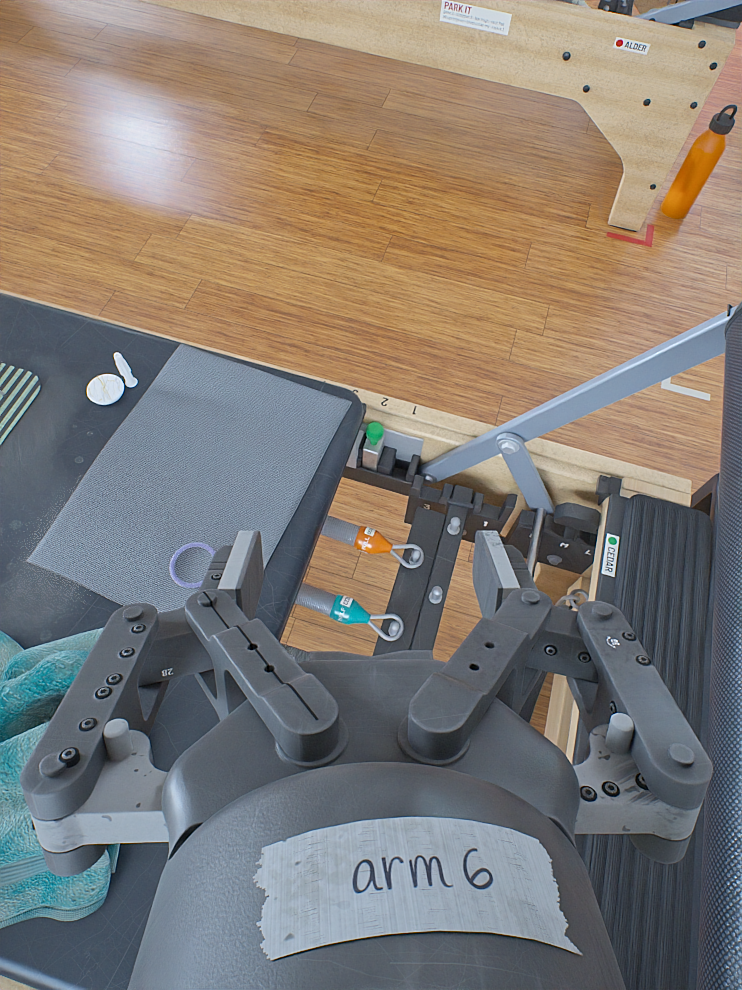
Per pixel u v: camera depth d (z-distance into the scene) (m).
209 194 1.601
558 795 0.118
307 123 1.757
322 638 1.092
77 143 1.665
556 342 1.433
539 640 0.171
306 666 0.148
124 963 0.468
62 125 1.696
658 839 0.127
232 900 0.079
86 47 1.869
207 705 0.555
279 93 1.814
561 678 0.937
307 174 1.656
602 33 1.258
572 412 0.621
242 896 0.078
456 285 1.499
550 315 1.470
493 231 1.593
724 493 0.393
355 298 1.462
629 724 0.133
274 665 0.140
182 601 0.592
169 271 1.471
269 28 1.440
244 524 0.632
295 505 0.645
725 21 1.228
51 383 0.702
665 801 0.123
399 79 1.878
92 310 1.404
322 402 0.706
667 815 0.124
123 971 0.466
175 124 1.724
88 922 0.478
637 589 0.650
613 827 0.126
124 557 0.609
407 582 0.738
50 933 0.474
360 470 0.815
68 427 0.676
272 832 0.085
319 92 1.827
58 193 1.573
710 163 1.503
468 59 1.374
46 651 0.536
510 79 1.384
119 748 0.129
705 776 0.121
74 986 0.461
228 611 0.166
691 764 0.122
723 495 0.393
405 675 0.146
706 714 0.661
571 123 1.822
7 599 0.586
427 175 1.680
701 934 0.290
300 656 0.669
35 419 0.679
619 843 0.541
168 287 1.448
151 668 0.165
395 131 1.761
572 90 1.366
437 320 1.444
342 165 1.681
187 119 1.737
